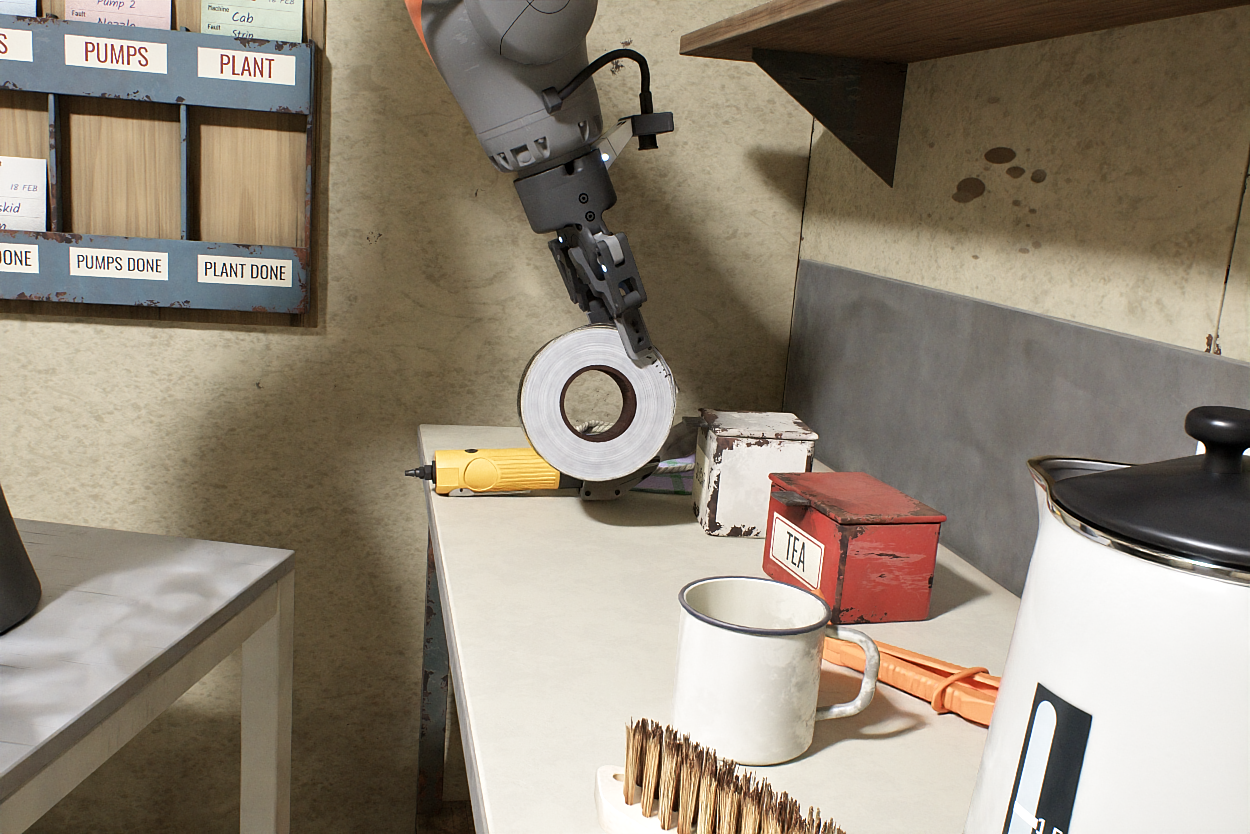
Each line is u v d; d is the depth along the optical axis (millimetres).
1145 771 325
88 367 1334
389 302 1385
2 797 649
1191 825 318
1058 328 884
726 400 1496
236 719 1462
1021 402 931
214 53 1255
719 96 1407
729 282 1462
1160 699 321
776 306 1481
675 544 994
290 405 1389
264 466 1399
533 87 885
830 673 753
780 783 609
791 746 627
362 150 1340
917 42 990
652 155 1407
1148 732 324
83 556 987
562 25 850
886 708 708
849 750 651
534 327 1426
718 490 1013
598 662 742
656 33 1376
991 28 878
